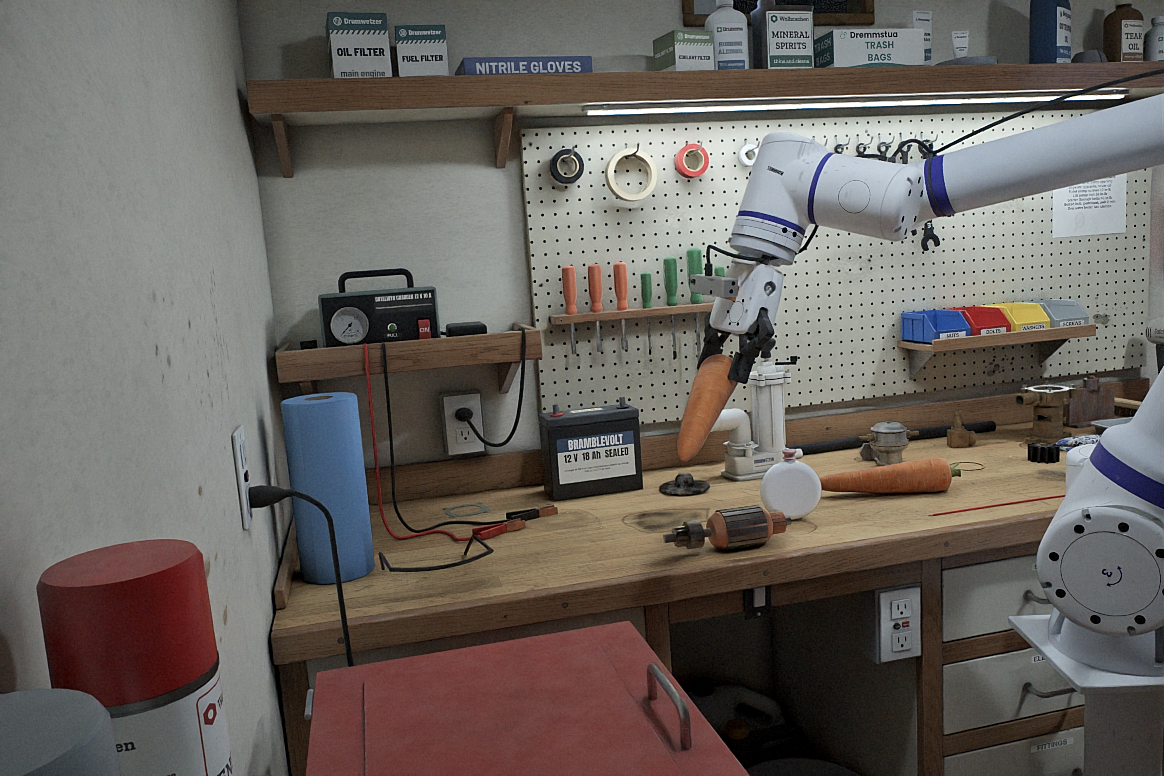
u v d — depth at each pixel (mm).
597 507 1650
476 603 1227
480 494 1800
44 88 510
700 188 1845
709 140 1836
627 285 1790
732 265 1326
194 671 382
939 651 1456
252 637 1047
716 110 1737
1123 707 1284
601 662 1022
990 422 2041
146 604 364
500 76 1568
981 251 2020
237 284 1237
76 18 588
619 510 1621
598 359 1839
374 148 1706
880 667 1582
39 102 499
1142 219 2112
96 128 609
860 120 1910
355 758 861
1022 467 1722
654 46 1737
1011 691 1501
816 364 1958
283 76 1652
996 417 2091
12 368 422
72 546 478
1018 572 1473
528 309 1816
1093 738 1326
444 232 1757
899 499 1570
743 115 1872
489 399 1820
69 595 357
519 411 1607
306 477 1316
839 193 1212
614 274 1784
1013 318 1932
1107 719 1301
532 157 1755
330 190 1697
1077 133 1168
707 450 1928
